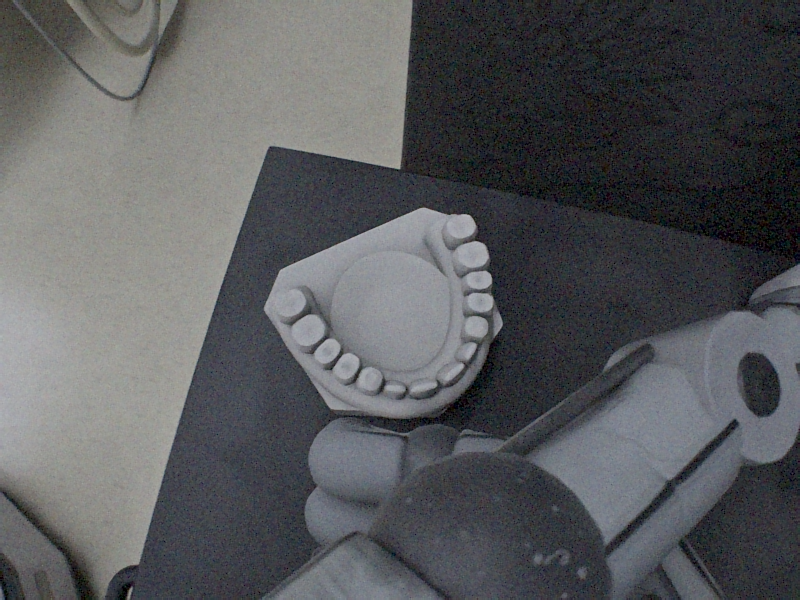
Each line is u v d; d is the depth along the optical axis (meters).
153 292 0.778
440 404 0.154
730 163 0.298
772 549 0.163
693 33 0.223
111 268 0.788
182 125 0.874
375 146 0.872
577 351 0.183
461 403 0.176
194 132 0.870
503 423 0.174
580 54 0.252
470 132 0.329
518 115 0.304
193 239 0.808
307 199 0.198
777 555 0.162
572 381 0.180
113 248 0.798
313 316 0.148
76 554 0.656
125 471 0.695
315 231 0.194
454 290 0.164
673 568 0.054
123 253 0.796
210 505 0.162
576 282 0.191
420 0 0.242
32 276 0.779
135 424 0.716
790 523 0.166
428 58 0.277
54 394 0.723
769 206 0.326
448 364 0.150
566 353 0.183
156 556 0.157
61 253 0.792
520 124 0.312
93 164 0.845
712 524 0.165
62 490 0.682
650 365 0.056
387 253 0.170
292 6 0.969
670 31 0.226
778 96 0.242
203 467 0.166
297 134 0.875
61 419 0.712
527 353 0.182
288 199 0.198
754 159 0.289
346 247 0.176
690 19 0.217
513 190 0.380
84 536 0.664
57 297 0.769
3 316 0.756
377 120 0.889
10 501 0.637
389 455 0.083
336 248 0.175
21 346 0.743
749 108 0.255
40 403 0.718
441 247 0.168
